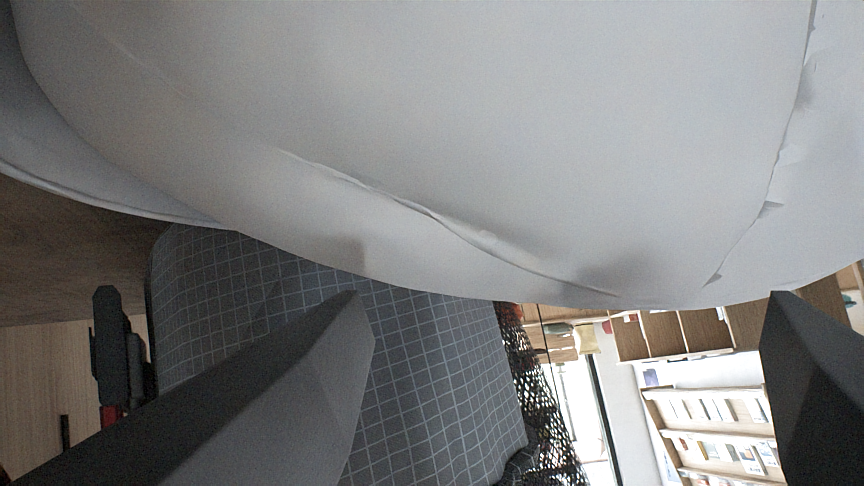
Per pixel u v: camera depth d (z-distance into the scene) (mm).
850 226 107
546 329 5488
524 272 124
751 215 96
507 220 103
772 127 83
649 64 76
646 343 5441
